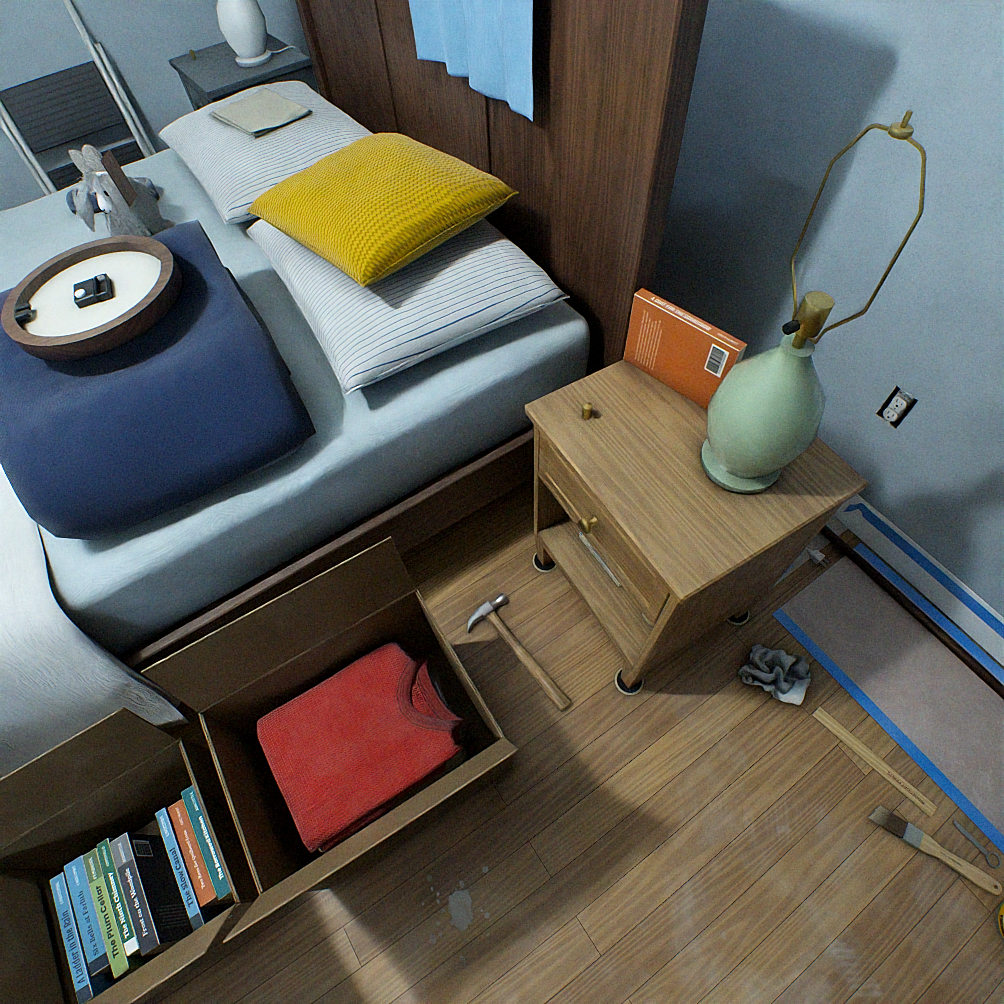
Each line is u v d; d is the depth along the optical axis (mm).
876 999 1021
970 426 1151
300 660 1086
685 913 1116
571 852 1184
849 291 1232
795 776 1241
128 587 984
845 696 1327
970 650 1367
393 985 1072
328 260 1074
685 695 1347
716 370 939
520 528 1611
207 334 980
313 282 1150
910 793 1205
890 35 920
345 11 1549
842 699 1324
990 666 1343
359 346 1061
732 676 1366
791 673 1357
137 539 984
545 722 1328
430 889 1158
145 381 916
